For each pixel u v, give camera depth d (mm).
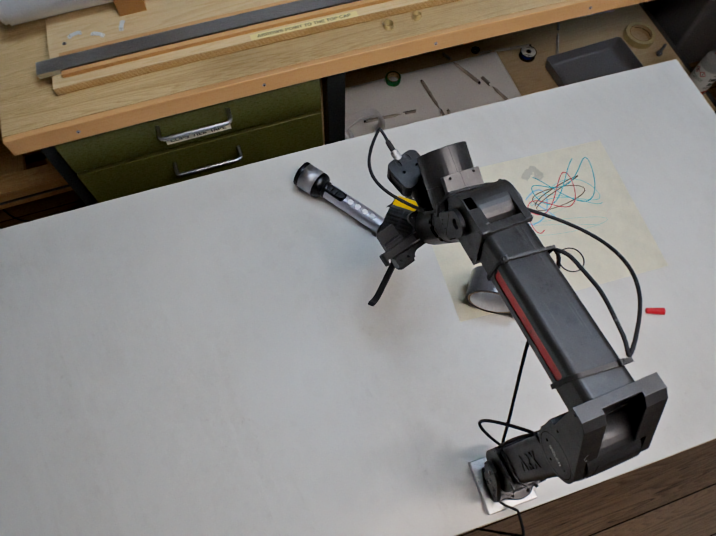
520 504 855
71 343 951
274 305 983
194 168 1176
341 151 1116
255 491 860
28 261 1013
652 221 1059
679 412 913
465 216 576
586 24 1948
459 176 626
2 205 1656
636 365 945
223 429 897
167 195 1072
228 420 903
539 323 505
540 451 599
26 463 871
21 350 945
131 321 969
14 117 920
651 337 966
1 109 927
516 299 532
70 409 906
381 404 916
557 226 1052
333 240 1036
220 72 962
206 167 1132
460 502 856
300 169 1036
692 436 898
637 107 1171
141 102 935
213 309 979
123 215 1053
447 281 1005
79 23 983
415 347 955
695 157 1121
